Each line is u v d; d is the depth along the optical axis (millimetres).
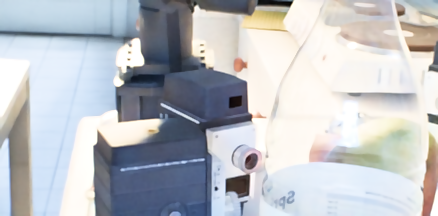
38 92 4179
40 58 4760
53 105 4009
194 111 839
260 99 1538
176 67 937
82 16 5282
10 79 1156
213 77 853
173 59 935
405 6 1763
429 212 803
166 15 923
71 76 4474
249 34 1678
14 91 1113
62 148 3501
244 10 911
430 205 797
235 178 851
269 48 1579
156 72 940
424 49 1317
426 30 1423
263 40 1635
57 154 3435
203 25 1893
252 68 1653
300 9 1628
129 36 5362
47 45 5037
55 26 5276
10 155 1254
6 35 5194
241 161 832
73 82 4376
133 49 972
